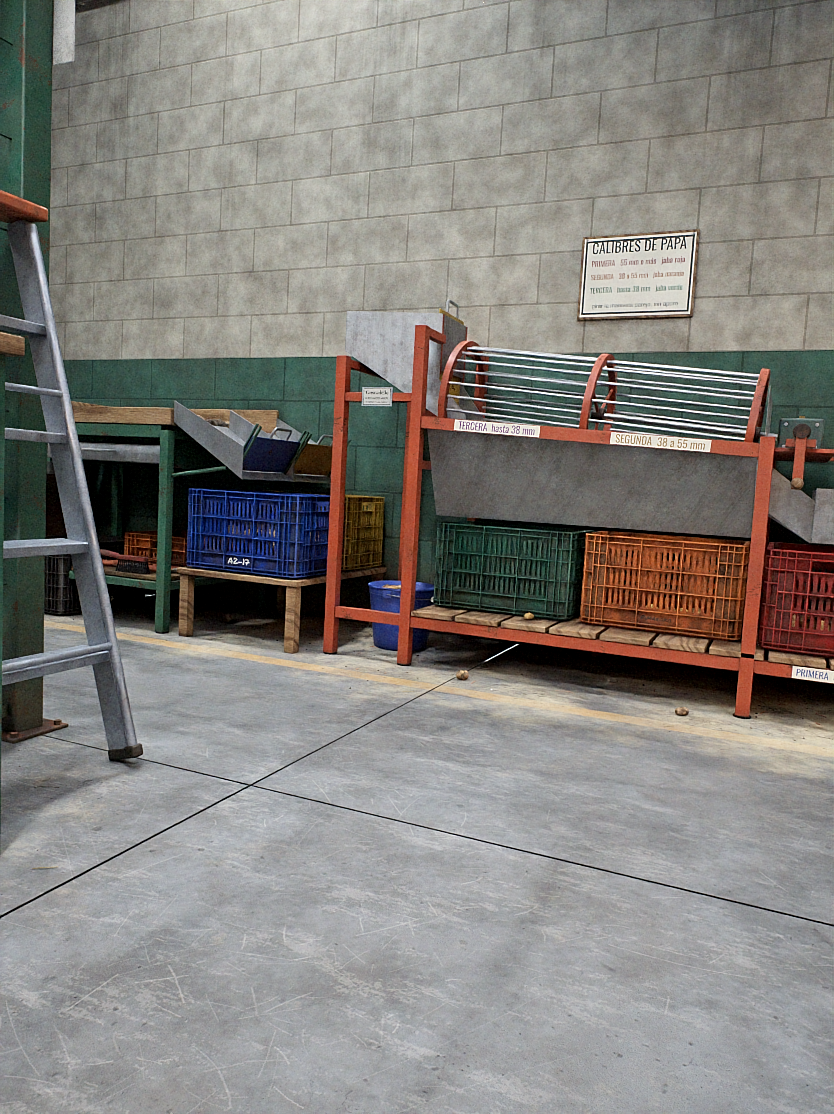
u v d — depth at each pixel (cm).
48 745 188.1
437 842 148.6
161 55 400.9
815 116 287.8
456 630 282.2
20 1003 98.0
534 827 157.6
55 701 223.2
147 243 411.3
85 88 421.7
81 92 422.9
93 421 331.5
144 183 409.8
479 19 334.9
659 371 286.6
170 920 117.9
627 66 312.5
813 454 245.1
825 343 290.7
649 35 308.6
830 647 242.1
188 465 335.2
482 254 340.3
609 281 319.1
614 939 119.5
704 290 306.0
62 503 180.0
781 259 294.8
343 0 359.3
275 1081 87.7
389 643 315.2
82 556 178.9
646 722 235.3
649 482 262.3
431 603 317.8
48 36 184.5
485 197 338.3
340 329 369.6
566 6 320.4
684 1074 92.2
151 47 403.1
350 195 363.5
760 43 293.4
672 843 153.8
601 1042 96.8
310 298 374.9
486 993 105.0
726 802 176.3
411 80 348.6
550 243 328.5
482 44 335.0
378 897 127.7
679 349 310.9
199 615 369.4
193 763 181.8
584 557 281.0
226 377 396.5
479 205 339.6
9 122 182.2
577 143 321.8
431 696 250.8
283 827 151.2
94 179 422.8
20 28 179.2
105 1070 87.9
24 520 190.0
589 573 278.3
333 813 158.8
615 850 149.4
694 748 213.2
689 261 306.7
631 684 281.6
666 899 132.2
